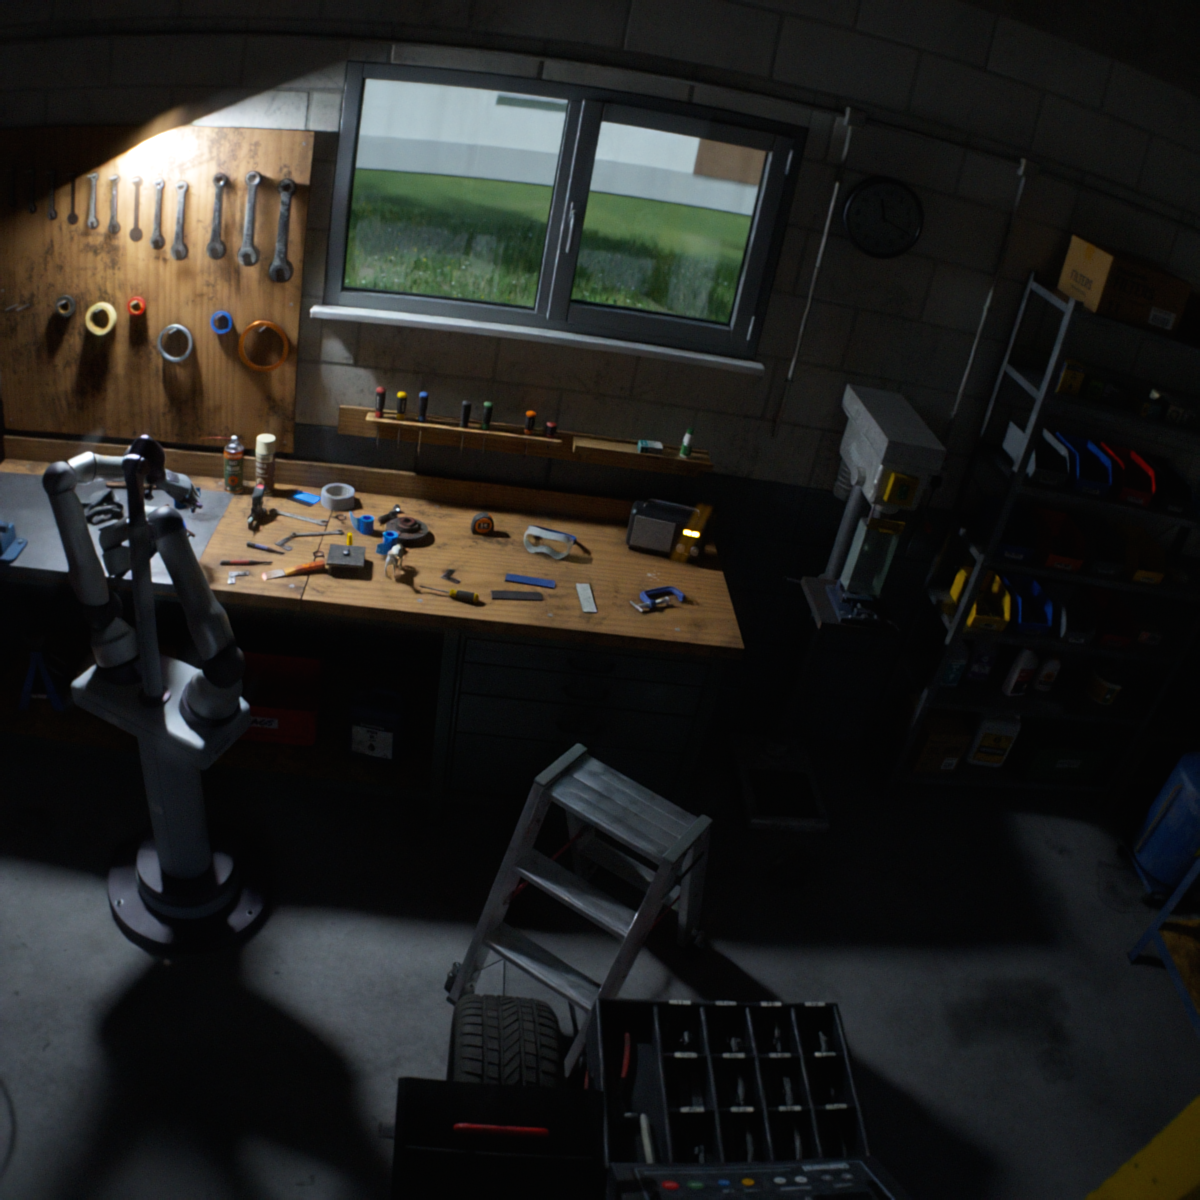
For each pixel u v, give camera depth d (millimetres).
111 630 2462
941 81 2683
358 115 2716
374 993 2788
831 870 3519
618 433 3347
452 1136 1496
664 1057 1835
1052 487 3168
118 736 3234
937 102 2723
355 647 3792
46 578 2741
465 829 3416
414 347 3143
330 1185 2241
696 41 2621
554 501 3451
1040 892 3548
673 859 2407
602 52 2635
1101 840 3849
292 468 3329
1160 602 3841
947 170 2851
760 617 3791
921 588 3747
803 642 3644
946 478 3483
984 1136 2612
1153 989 3164
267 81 2616
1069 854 3751
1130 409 3093
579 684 3101
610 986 2506
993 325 3153
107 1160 2130
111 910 2815
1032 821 3897
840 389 3280
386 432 3281
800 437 3378
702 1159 1683
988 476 3482
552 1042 1761
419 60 2620
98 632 2466
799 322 3144
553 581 3112
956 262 3028
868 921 3330
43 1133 2135
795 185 2884
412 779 3349
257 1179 2206
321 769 3307
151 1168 2149
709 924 3230
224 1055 2499
